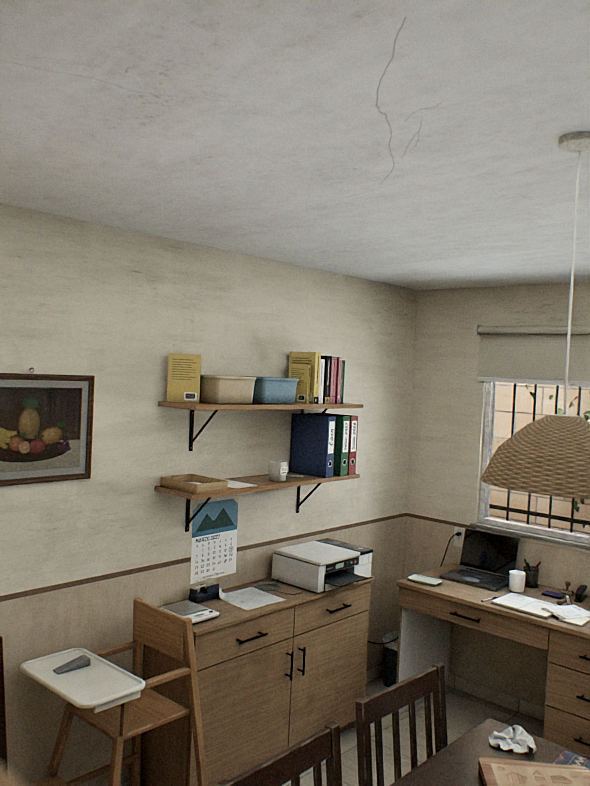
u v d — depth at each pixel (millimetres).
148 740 3056
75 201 2446
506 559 4001
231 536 3438
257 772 1676
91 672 2587
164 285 3068
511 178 1917
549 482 1457
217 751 2983
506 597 3639
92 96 1466
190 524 3248
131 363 2967
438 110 1452
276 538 3674
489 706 4099
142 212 2573
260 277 3487
